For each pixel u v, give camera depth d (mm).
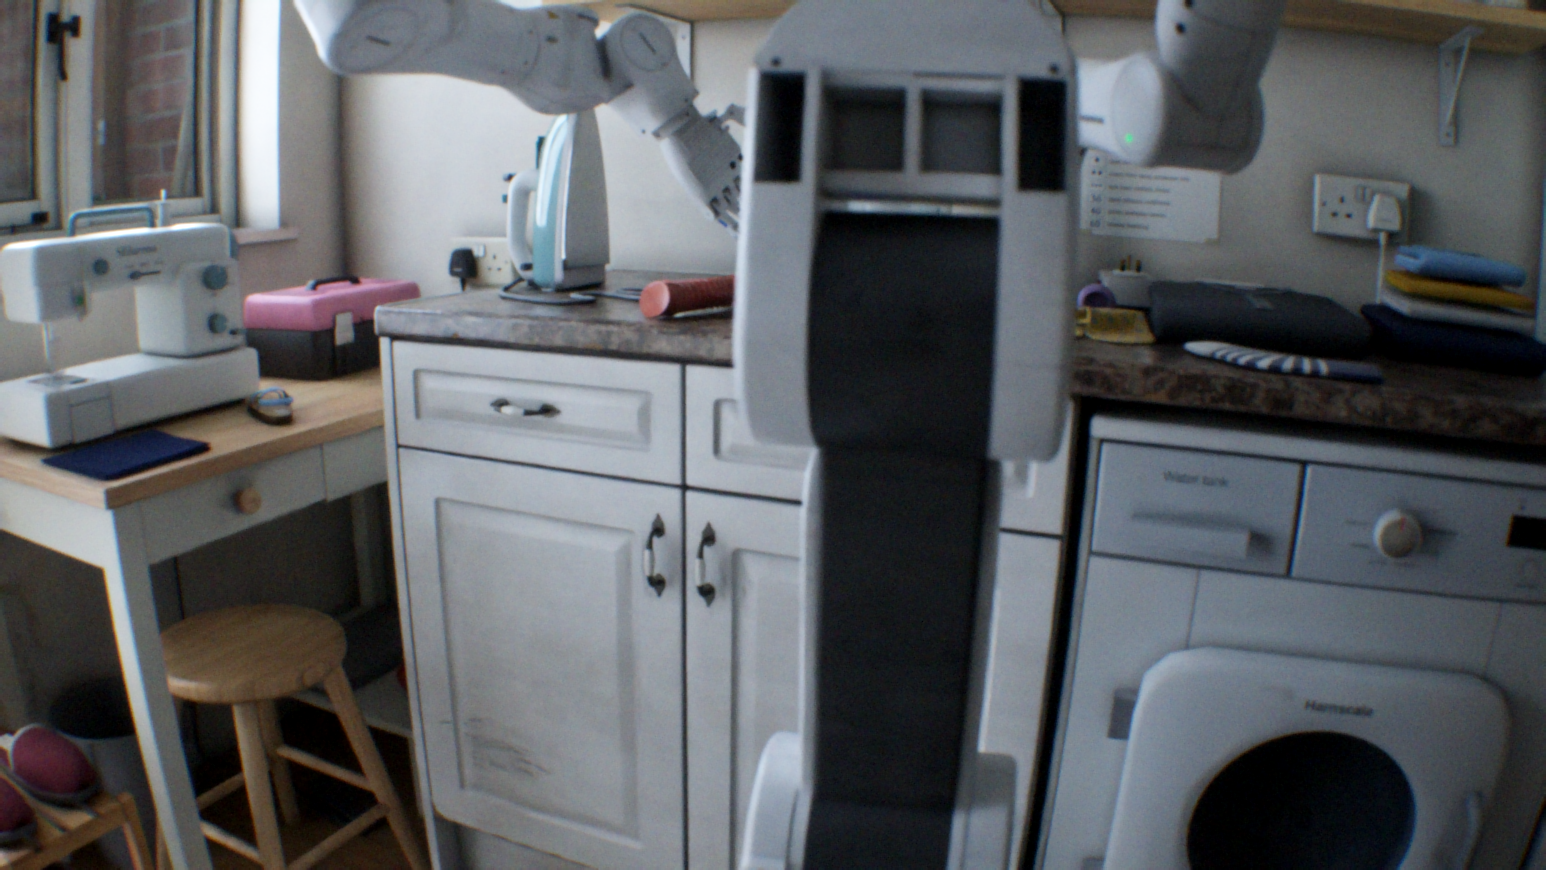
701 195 1115
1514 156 1239
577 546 1299
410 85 1984
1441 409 867
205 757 1853
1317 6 1164
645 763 1328
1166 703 1014
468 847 1574
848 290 620
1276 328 1072
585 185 1519
